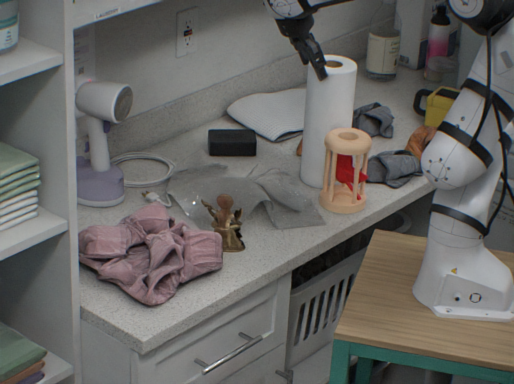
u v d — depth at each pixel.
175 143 2.934
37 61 2.014
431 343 2.402
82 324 2.353
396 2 3.486
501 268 2.494
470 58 3.208
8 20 1.996
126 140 2.839
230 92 3.057
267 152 2.913
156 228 2.487
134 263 2.459
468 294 2.476
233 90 3.062
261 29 3.075
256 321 2.546
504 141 2.256
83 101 2.538
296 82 3.248
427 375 3.319
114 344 2.307
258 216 2.650
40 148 2.193
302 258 2.541
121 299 2.356
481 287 2.464
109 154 2.815
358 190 2.729
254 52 3.091
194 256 2.415
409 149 2.917
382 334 2.422
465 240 2.428
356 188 2.652
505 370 2.360
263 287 2.501
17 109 2.195
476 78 2.249
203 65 2.964
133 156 2.851
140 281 2.323
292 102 3.104
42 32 2.064
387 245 2.714
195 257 2.415
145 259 2.474
